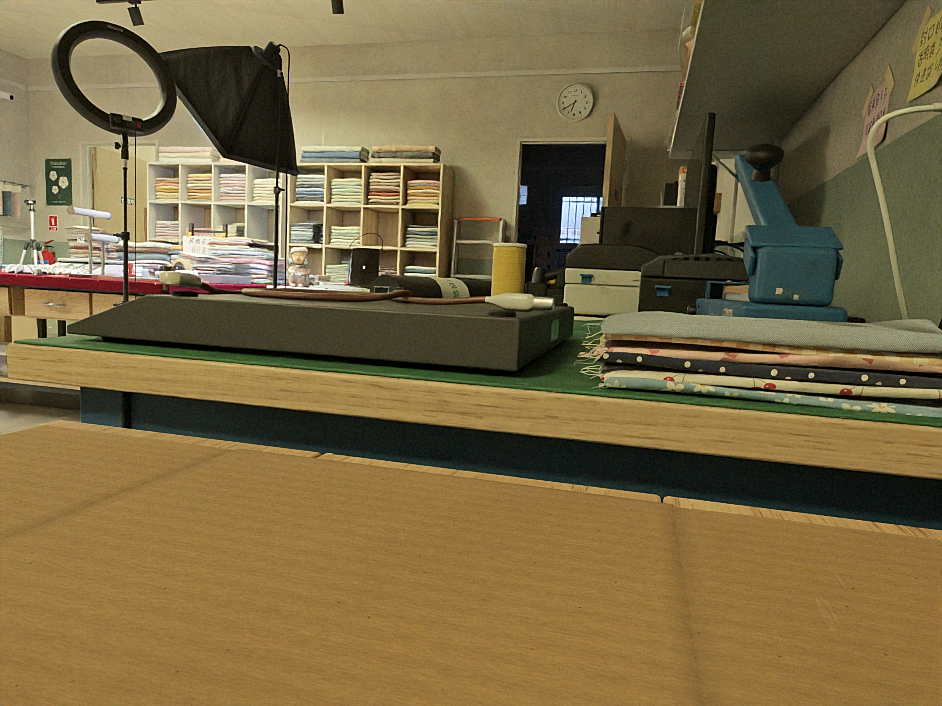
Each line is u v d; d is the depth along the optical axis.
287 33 5.615
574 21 5.057
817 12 0.909
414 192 5.464
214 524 0.187
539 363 0.429
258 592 0.148
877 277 0.893
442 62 5.596
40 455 0.245
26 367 0.406
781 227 0.584
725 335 0.315
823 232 0.567
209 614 0.138
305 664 0.122
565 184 9.621
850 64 1.096
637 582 0.163
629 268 1.165
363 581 0.156
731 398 0.322
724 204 2.706
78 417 3.531
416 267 5.519
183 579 0.153
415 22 5.235
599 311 1.186
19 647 0.123
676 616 0.148
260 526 0.187
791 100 1.316
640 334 0.326
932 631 0.146
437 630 0.136
